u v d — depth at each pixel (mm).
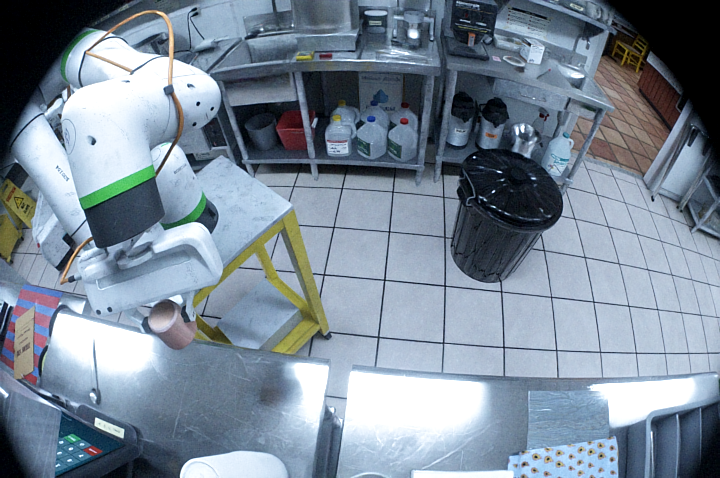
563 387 644
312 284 1176
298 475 575
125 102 253
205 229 386
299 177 2144
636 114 2780
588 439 581
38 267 1969
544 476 543
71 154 240
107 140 250
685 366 1425
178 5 1324
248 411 633
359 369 690
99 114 232
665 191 1926
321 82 1899
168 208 657
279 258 1864
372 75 1735
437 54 1334
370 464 601
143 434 602
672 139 1642
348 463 603
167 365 677
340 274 1805
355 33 1269
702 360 1419
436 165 1948
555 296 1704
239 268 1847
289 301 1387
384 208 1997
